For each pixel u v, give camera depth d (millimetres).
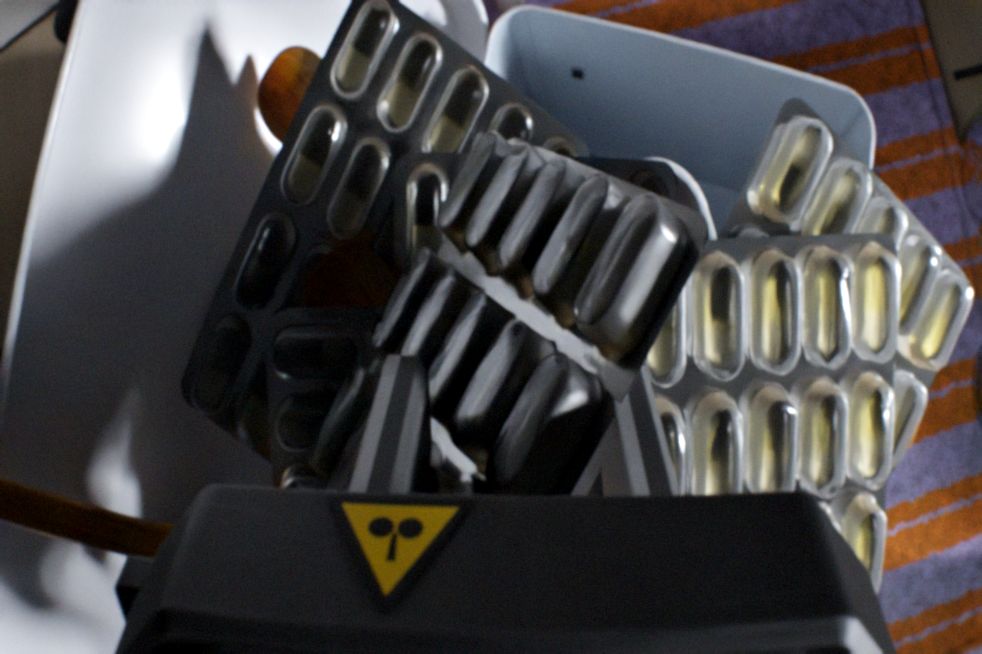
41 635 241
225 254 286
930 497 441
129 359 262
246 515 110
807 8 477
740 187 465
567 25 329
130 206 257
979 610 428
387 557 104
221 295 255
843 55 471
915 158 458
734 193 475
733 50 482
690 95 361
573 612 97
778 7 480
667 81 354
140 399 266
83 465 251
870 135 296
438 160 248
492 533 108
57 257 239
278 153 251
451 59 254
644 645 94
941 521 438
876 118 464
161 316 270
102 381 255
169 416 275
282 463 243
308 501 113
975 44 460
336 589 100
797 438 228
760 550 104
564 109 430
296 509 111
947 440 442
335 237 258
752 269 220
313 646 95
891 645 105
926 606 435
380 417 154
